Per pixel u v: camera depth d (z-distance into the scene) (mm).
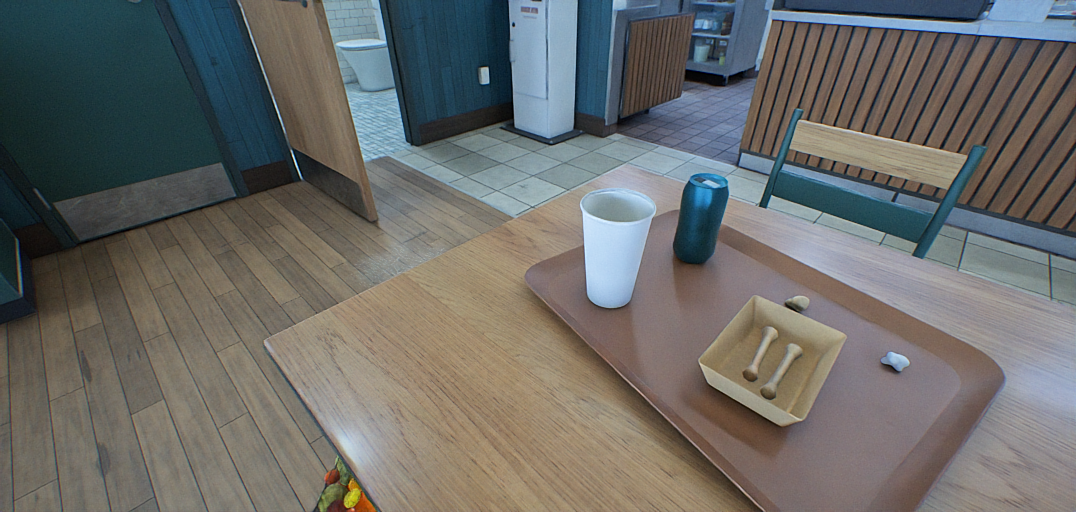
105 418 1289
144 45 1976
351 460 390
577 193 845
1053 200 1953
